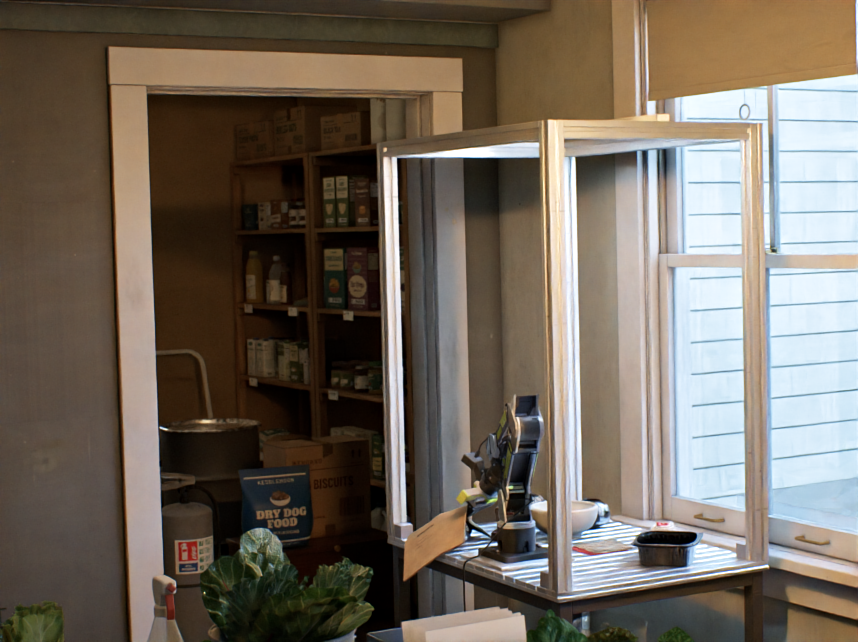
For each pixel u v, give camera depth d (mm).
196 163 8464
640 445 4542
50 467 4461
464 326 5088
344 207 7453
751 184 3794
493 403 5176
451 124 5037
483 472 4103
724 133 3751
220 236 8547
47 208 4431
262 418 8706
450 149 3923
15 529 4419
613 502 4702
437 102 5009
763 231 3817
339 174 8338
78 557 4511
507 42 5067
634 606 4637
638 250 4505
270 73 4724
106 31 4472
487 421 5167
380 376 7306
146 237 4556
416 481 5217
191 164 8450
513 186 5080
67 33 4440
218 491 7375
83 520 4515
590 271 4743
